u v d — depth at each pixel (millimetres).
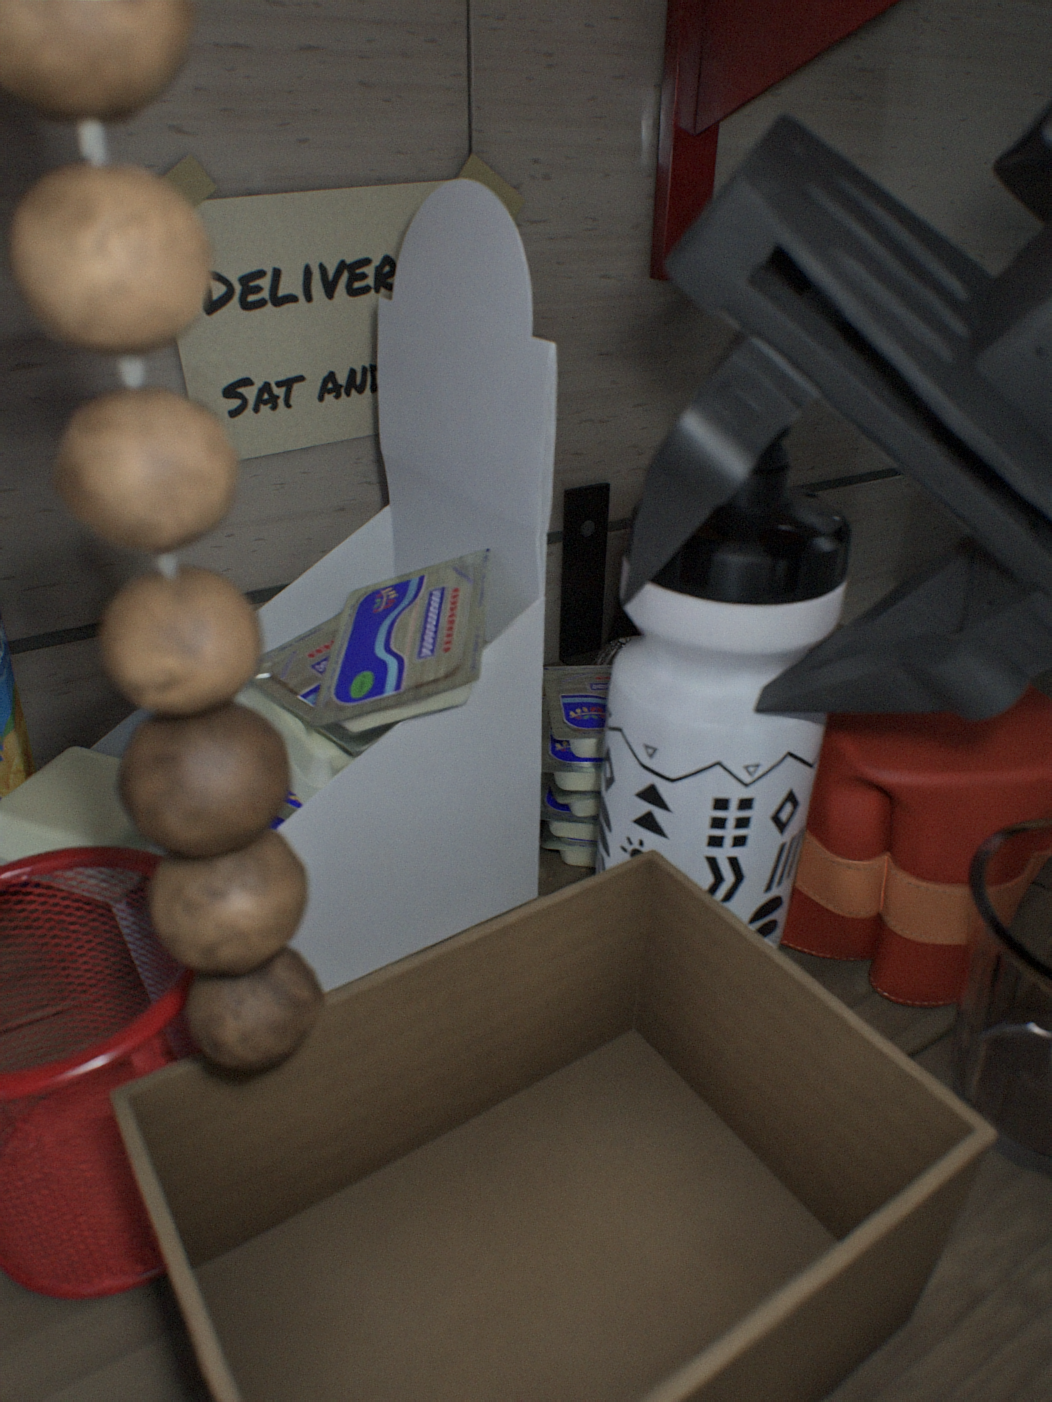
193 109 371
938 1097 225
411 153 420
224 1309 255
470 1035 288
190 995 209
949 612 254
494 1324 253
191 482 143
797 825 318
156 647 154
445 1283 262
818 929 365
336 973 359
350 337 441
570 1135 304
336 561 418
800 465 629
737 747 288
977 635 218
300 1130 263
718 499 216
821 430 624
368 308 439
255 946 186
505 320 310
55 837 319
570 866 426
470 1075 297
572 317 497
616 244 490
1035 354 179
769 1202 284
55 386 391
